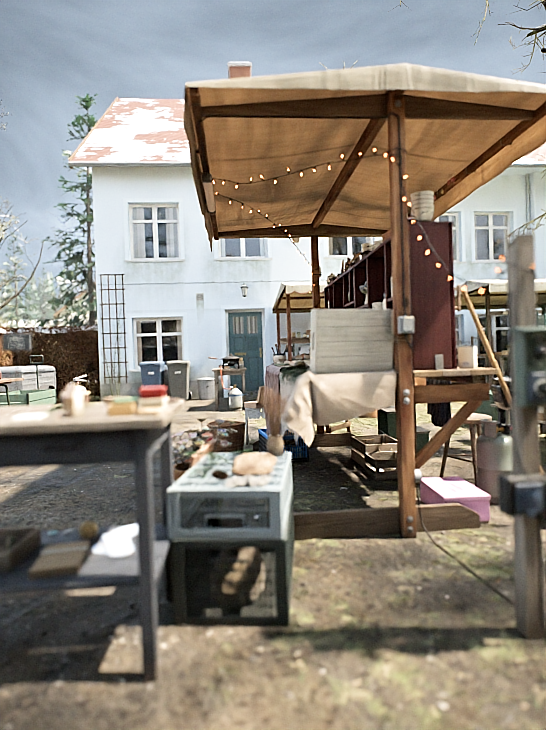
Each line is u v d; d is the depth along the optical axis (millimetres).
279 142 2681
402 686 1269
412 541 2235
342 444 4589
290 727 1137
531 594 1452
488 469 2733
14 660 1436
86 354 10616
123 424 1272
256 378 10864
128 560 1457
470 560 2000
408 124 2614
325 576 1912
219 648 1461
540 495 1374
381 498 2884
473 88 2141
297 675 1326
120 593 1828
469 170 3026
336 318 2291
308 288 7830
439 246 2363
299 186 3466
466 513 2362
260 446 4295
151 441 1408
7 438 1284
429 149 2850
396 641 1467
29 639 1542
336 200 3930
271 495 1561
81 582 1322
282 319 10743
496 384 2850
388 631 1521
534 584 1452
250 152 2765
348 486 3182
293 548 2117
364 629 1536
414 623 1561
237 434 4331
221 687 1288
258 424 6251
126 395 10461
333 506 2786
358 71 2098
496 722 1136
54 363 10395
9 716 1208
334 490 3112
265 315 10701
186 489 1594
